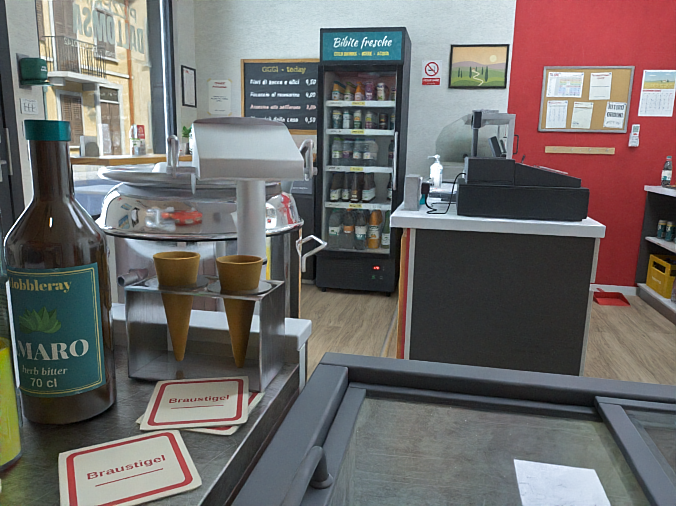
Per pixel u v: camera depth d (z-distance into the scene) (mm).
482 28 4235
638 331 3508
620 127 4168
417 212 1937
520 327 1833
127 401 524
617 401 557
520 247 1782
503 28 4205
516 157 4371
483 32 4239
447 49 4315
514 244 1783
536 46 4184
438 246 1834
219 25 4636
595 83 4143
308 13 4471
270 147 778
